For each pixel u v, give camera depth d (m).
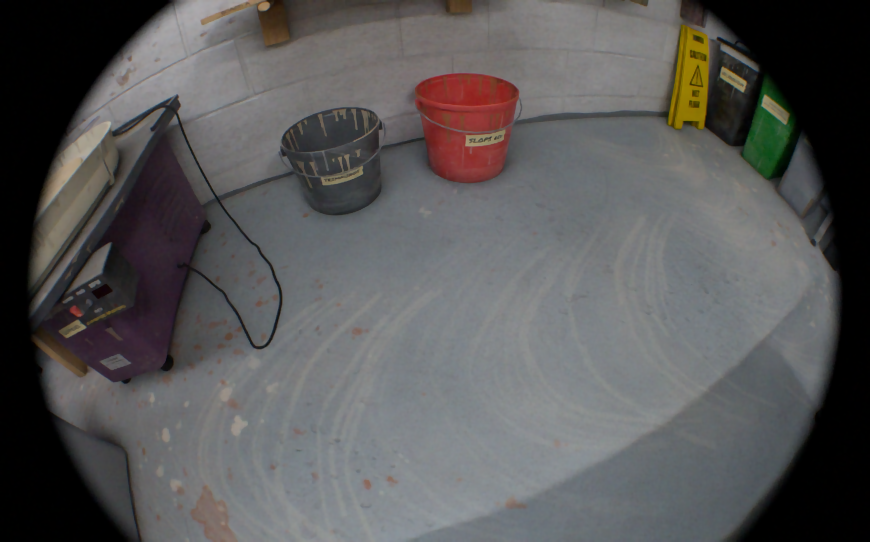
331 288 0.841
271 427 0.644
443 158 0.989
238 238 0.965
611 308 0.776
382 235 0.934
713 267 0.835
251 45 0.711
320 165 0.820
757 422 0.555
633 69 1.144
